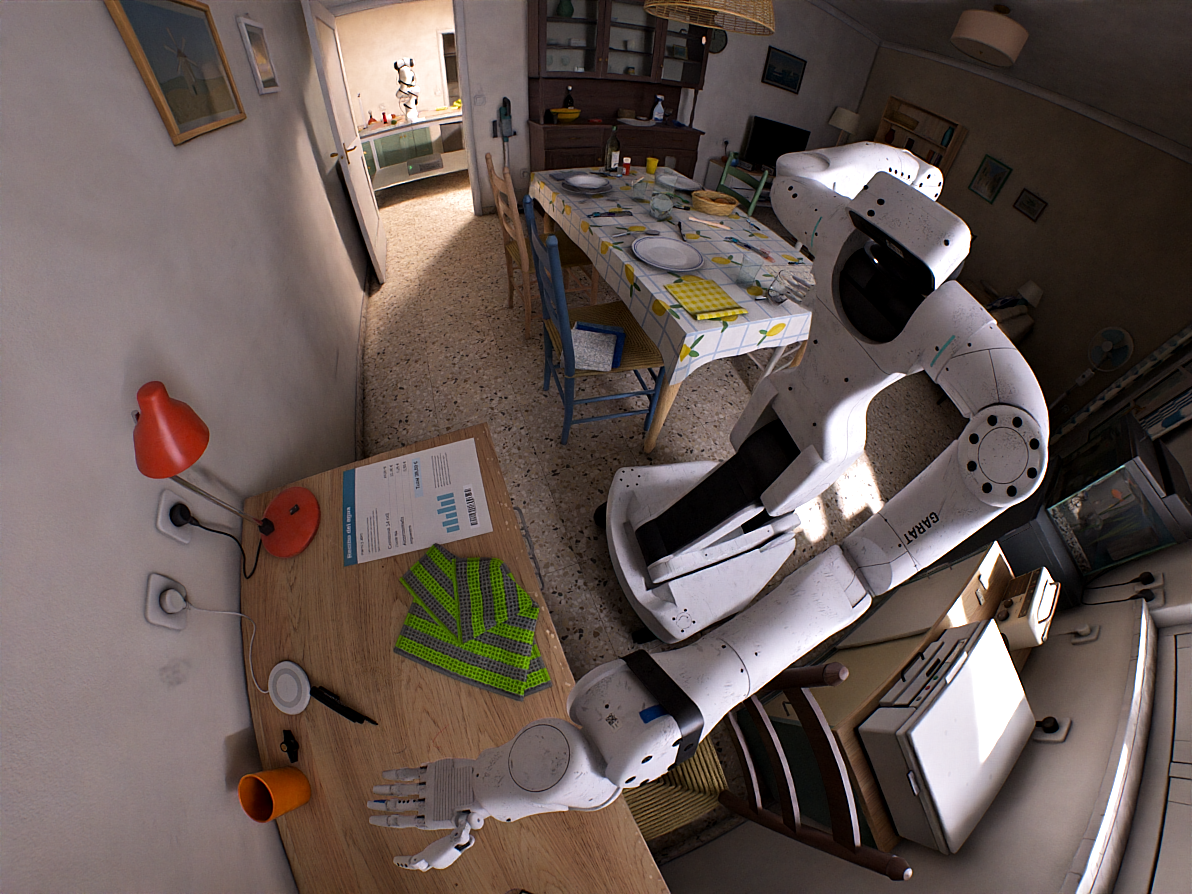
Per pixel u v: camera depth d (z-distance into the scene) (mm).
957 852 215
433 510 641
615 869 317
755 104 2616
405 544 602
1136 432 371
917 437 1736
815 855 439
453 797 237
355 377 1704
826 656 1035
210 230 557
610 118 2490
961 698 374
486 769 234
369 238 2012
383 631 515
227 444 611
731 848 626
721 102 2567
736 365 1949
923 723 367
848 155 348
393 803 251
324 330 1371
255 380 777
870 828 371
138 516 314
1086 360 1386
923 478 285
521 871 311
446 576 572
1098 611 360
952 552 1052
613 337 1248
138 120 241
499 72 1936
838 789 292
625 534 1067
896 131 2394
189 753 230
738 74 2300
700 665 279
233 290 685
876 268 320
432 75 3330
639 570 1009
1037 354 1901
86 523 212
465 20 1482
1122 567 361
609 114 2489
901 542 292
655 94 2393
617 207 1406
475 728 444
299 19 829
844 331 381
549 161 2394
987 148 1557
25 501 130
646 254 1141
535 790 200
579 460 1575
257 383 786
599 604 1247
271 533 563
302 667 458
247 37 480
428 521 629
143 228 329
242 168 667
